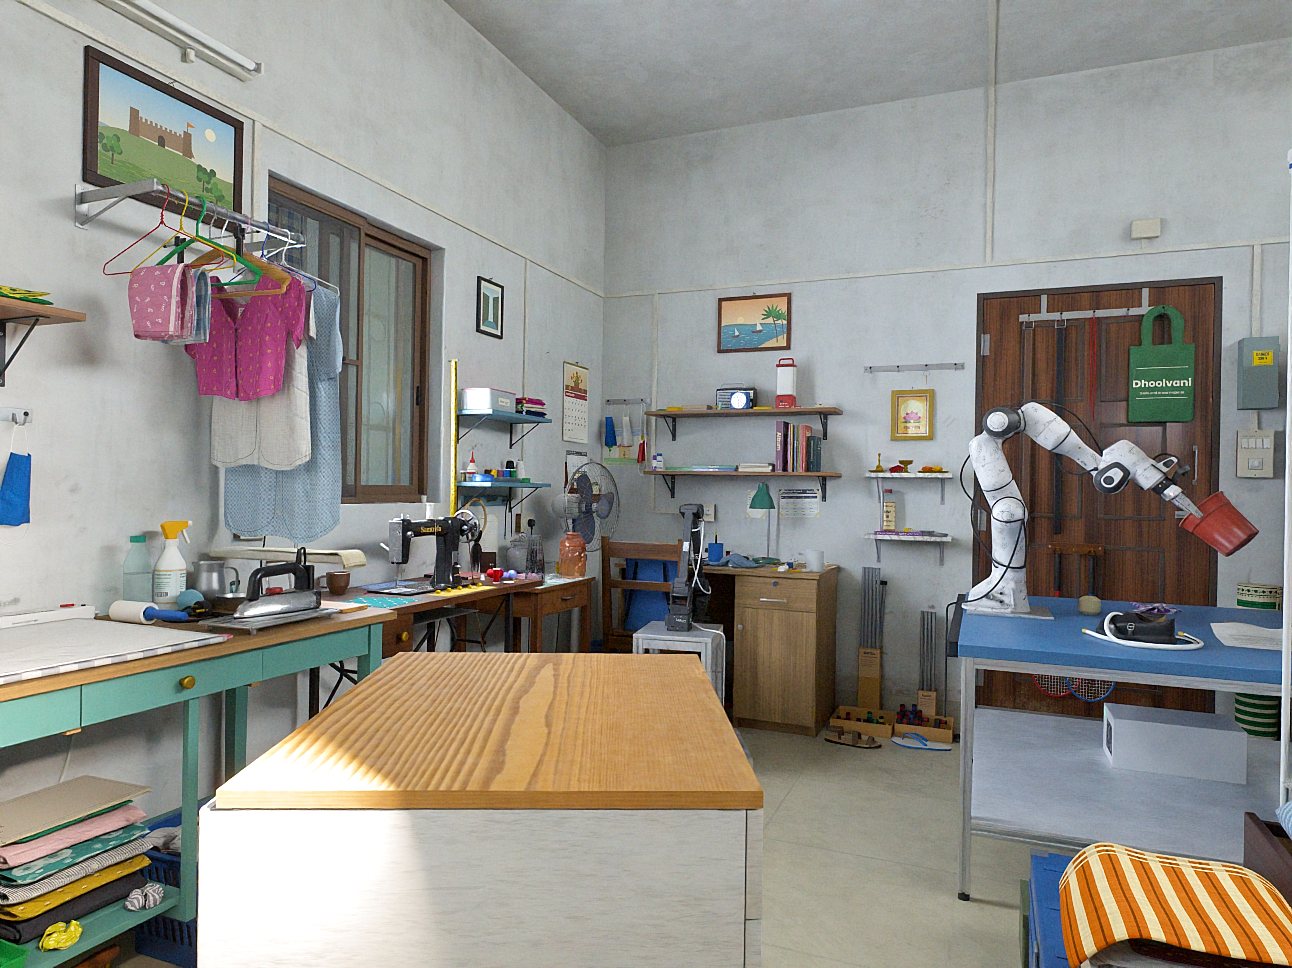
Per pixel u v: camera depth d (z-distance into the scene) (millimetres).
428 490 3402
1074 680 3794
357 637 2137
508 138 3798
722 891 926
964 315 3992
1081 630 2479
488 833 916
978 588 2896
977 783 2539
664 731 1148
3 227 1868
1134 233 3680
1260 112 3535
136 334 1991
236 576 2249
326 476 2244
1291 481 1877
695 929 925
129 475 2151
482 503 3574
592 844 920
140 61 2149
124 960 1914
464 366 3510
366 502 3071
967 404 3984
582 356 4519
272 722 2596
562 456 4327
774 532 4350
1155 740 2660
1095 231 3776
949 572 4011
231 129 2409
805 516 4286
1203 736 2610
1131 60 3704
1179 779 2606
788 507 4321
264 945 908
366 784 929
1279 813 1826
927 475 3864
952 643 2319
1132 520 3711
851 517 4195
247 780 936
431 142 3280
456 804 915
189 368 2307
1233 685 2034
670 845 924
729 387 4452
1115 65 3748
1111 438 3746
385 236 3143
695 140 4536
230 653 1742
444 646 3412
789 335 4309
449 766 993
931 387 4049
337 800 911
